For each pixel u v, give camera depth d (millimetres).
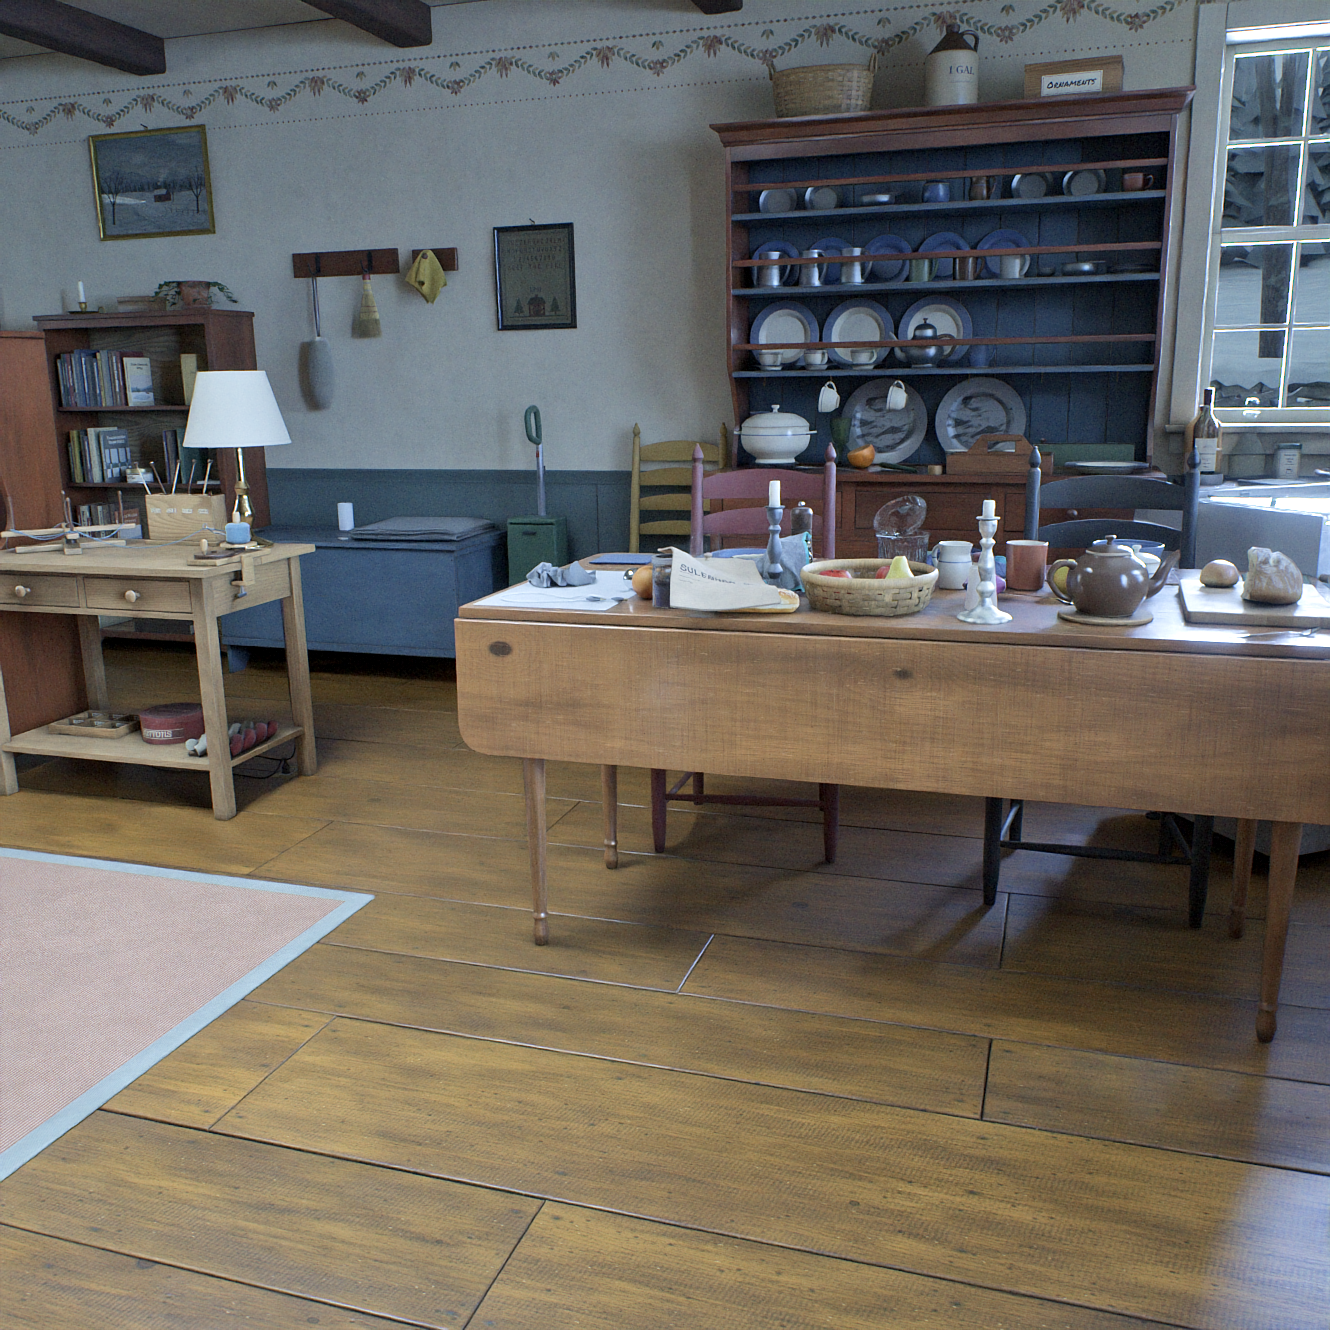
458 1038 2310
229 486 5273
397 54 4901
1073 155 4228
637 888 2971
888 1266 1704
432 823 3426
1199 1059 2196
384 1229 1793
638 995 2459
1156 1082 2127
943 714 2228
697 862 3123
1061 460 4278
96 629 4019
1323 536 2758
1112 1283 1663
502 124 4833
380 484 5350
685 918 2802
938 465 4179
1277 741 2064
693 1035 2305
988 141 4067
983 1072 2168
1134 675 2115
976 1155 1939
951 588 2606
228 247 5322
